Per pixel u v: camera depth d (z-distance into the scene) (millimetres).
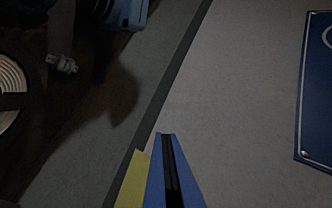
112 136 333
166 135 86
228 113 288
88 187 295
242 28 388
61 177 322
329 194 209
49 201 306
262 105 280
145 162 284
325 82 273
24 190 335
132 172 282
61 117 358
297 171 226
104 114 371
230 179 240
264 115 271
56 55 325
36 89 298
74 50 362
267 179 230
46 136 339
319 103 259
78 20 362
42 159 360
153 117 327
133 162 290
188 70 366
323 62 291
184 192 52
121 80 416
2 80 264
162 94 351
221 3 466
